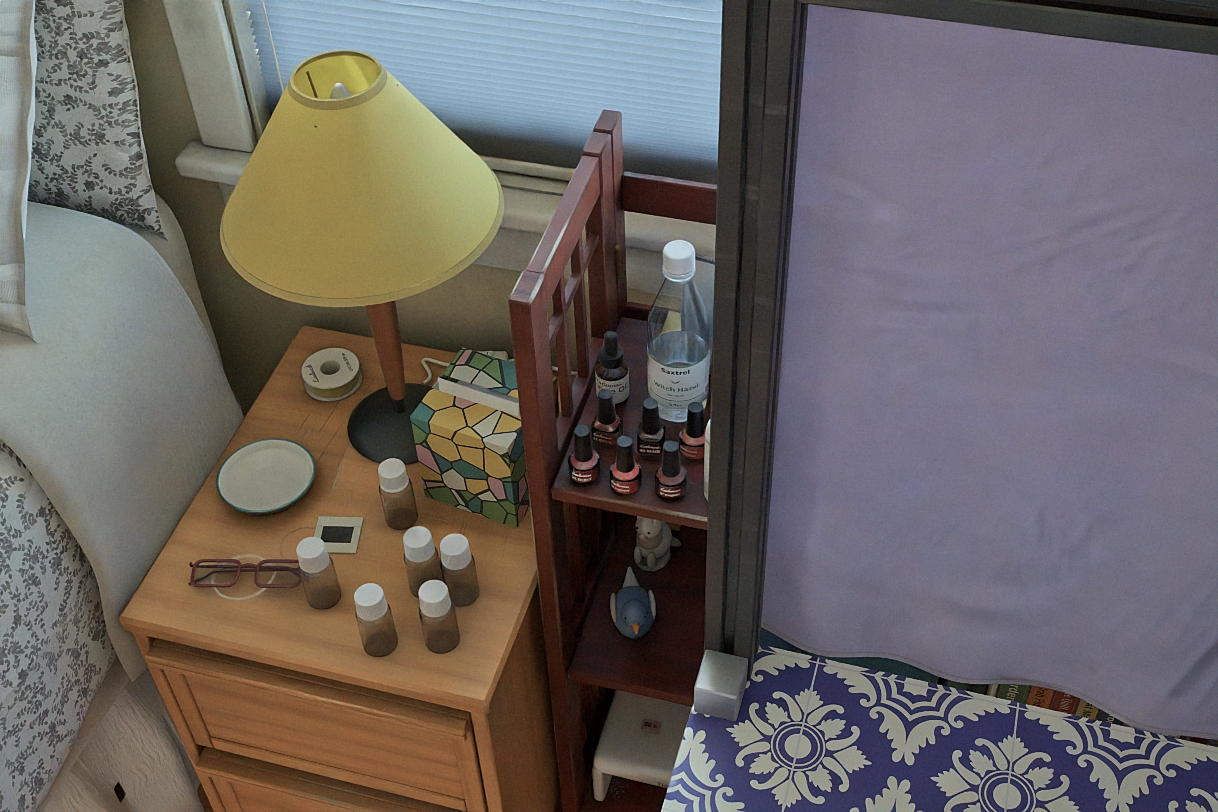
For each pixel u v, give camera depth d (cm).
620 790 185.6
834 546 112.0
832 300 95.3
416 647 148.1
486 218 143.7
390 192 135.9
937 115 83.1
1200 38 70.4
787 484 110.1
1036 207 86.5
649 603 162.9
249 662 152.9
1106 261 87.3
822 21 81.7
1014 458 101.0
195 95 163.2
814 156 88.3
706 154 153.9
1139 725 116.4
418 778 160.3
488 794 157.8
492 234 143.8
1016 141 83.7
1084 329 91.3
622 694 184.1
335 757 162.3
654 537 167.3
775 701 119.5
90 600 151.3
